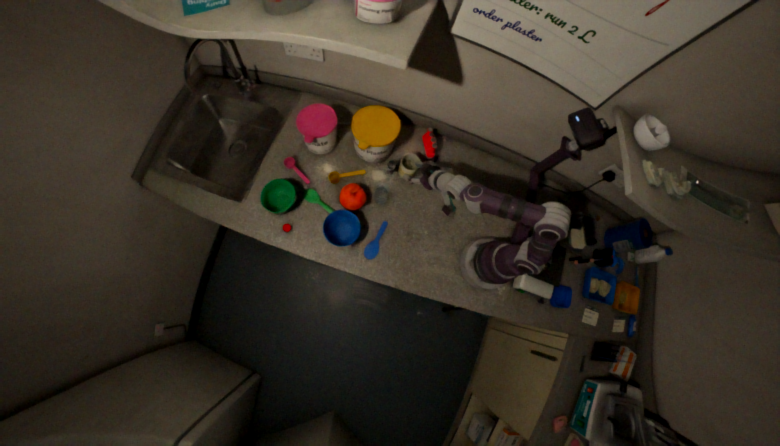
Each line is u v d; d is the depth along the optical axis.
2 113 0.425
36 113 0.443
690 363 0.657
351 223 0.757
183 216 1.084
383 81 0.732
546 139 0.725
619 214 0.900
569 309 0.800
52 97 0.450
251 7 0.341
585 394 0.683
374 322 1.559
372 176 0.820
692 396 0.642
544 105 0.602
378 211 0.796
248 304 1.480
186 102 0.803
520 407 0.900
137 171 0.664
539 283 0.742
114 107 0.522
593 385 0.671
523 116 0.676
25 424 0.569
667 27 0.302
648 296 0.835
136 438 0.553
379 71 0.695
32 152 0.451
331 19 0.343
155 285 0.922
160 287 0.968
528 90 0.579
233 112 0.926
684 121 0.417
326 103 0.865
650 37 0.313
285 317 1.495
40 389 0.612
